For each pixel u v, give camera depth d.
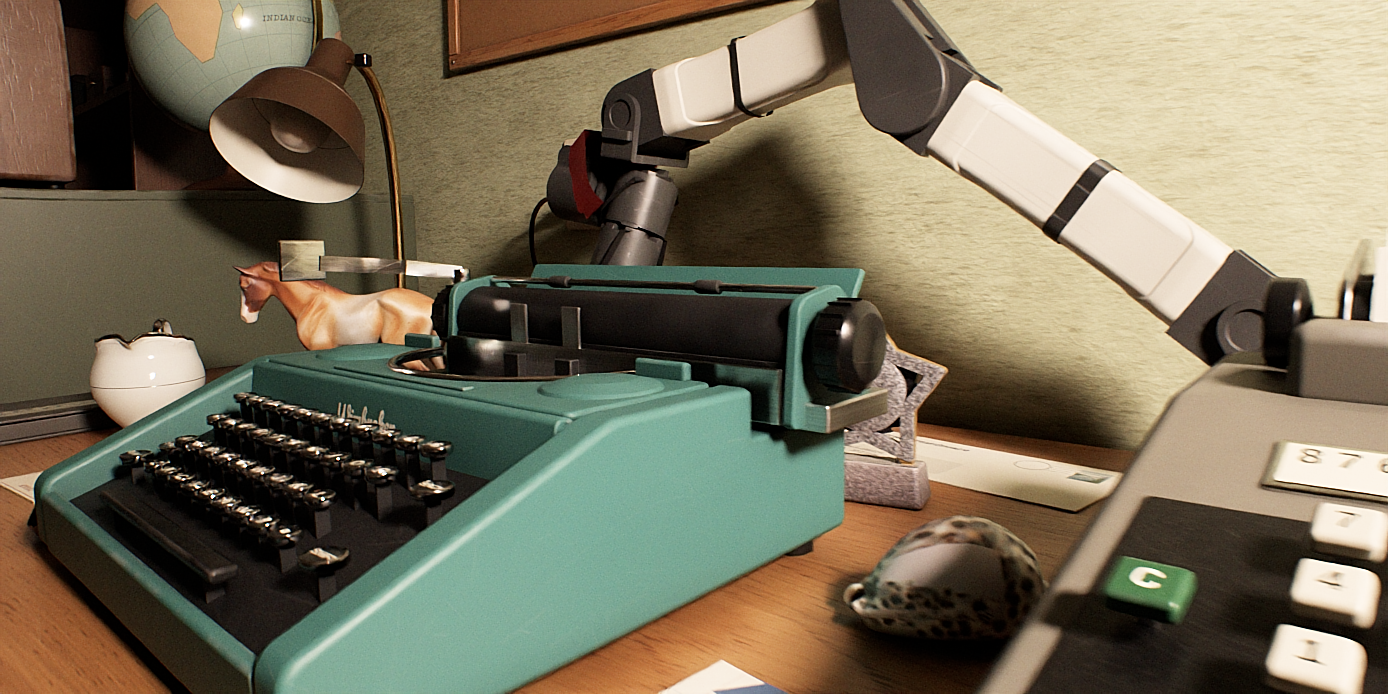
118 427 0.770
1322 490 0.207
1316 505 0.205
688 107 0.688
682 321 0.429
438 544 0.267
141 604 0.305
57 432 0.727
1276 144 0.599
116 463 0.436
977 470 0.608
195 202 1.022
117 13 1.843
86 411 0.748
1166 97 0.645
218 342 1.058
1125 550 0.208
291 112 0.819
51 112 0.890
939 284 0.780
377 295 0.739
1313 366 0.253
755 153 0.895
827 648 0.347
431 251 1.292
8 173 0.866
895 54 0.568
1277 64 0.592
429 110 1.259
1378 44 0.552
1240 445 0.238
